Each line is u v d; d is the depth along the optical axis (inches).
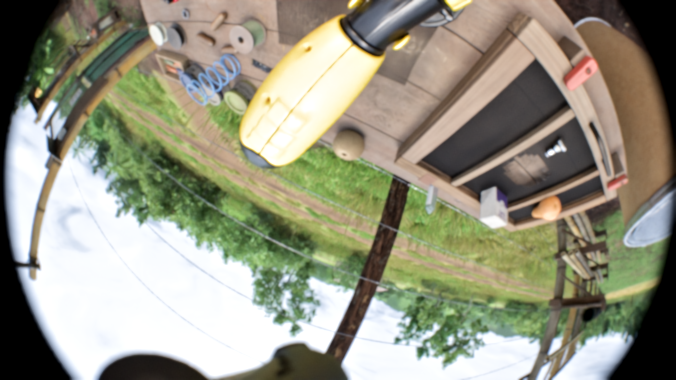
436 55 9.26
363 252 351.00
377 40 4.01
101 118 324.46
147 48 23.12
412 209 98.58
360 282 26.77
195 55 15.49
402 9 2.95
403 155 16.21
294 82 4.77
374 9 3.23
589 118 4.00
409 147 15.27
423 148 14.37
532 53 4.51
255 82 17.56
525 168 12.47
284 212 295.97
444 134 12.16
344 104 5.65
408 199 95.74
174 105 109.72
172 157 336.08
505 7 4.31
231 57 14.95
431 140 13.25
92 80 21.28
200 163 270.60
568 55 3.07
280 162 7.33
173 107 113.29
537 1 2.66
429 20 4.82
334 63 4.45
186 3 8.64
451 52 8.59
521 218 16.78
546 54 3.93
